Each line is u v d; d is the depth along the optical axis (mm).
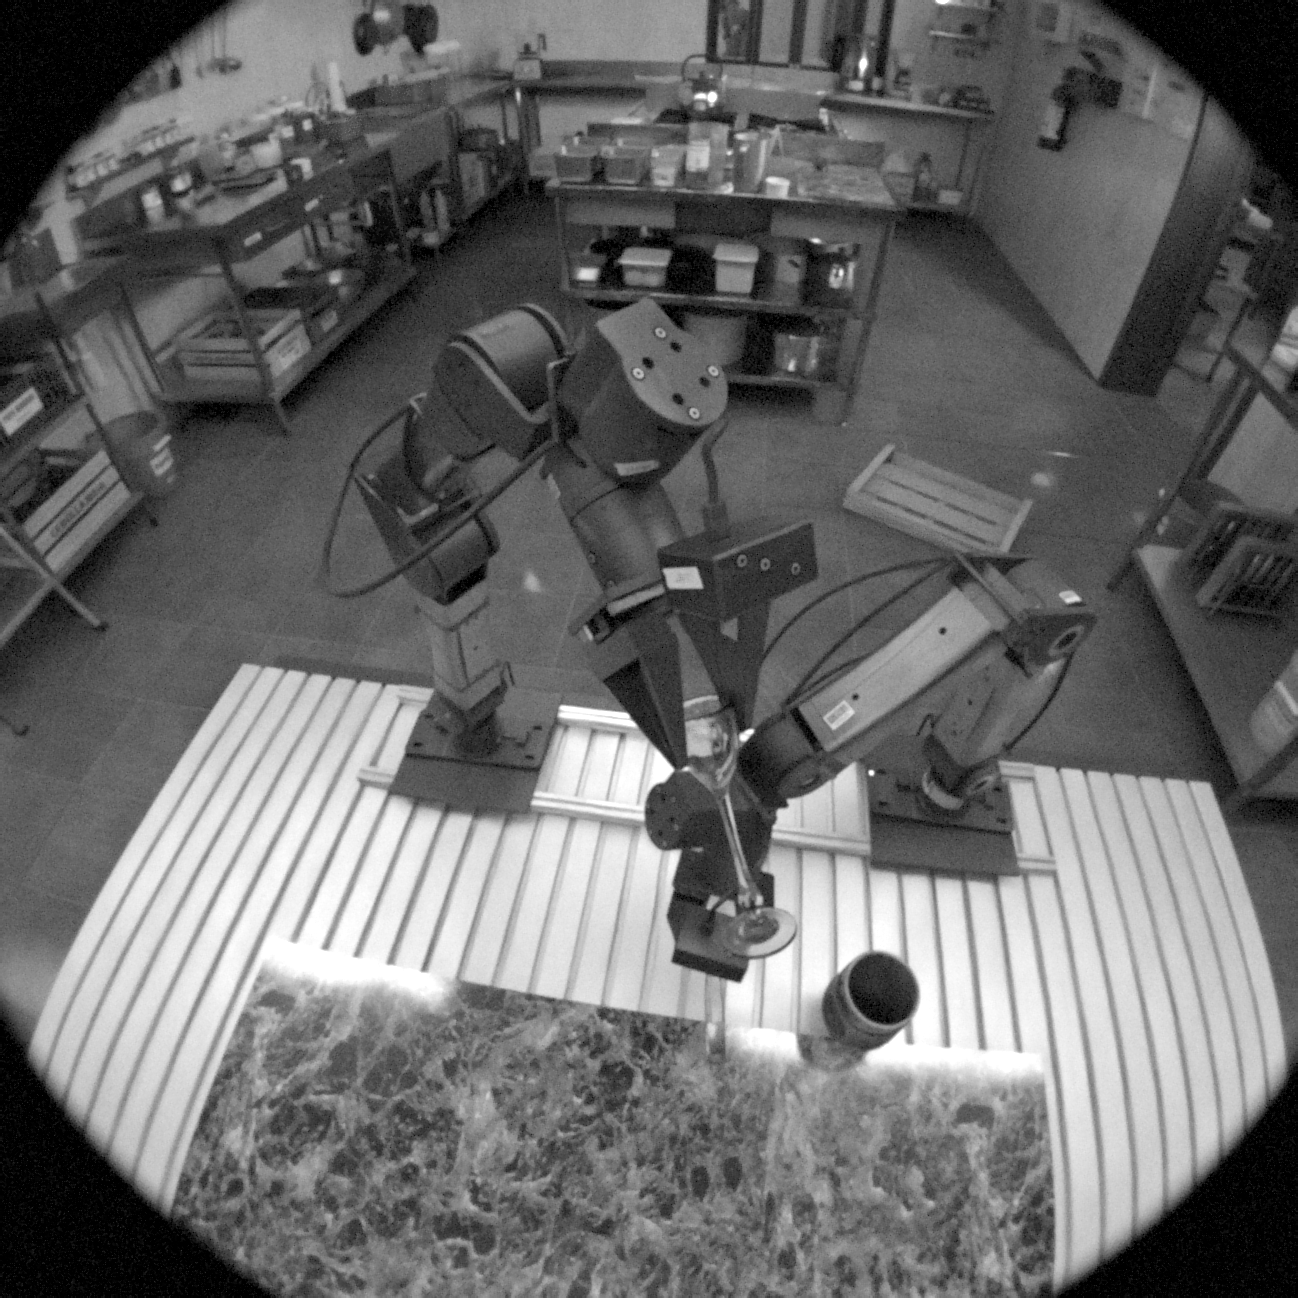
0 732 1712
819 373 2801
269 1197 564
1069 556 2342
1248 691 1674
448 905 796
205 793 869
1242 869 1531
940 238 4919
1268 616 1878
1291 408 1367
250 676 1008
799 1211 583
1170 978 726
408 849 830
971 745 695
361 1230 554
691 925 582
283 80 3178
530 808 866
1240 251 5817
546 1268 545
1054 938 765
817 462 2696
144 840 816
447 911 791
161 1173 559
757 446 2766
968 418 2984
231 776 889
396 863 829
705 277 2706
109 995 680
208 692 1846
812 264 2865
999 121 4822
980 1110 641
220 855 810
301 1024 683
